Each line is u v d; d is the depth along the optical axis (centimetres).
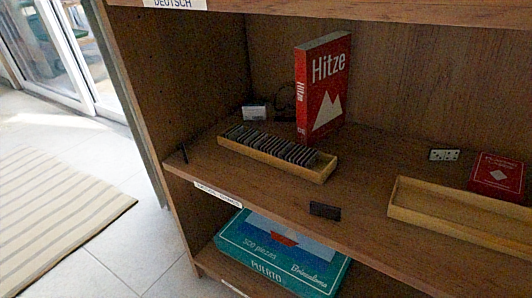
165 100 56.2
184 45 56.6
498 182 44.9
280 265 65.7
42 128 159.0
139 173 120.5
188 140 63.8
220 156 59.0
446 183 48.2
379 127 62.8
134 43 48.3
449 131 55.2
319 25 59.1
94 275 83.9
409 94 55.9
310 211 44.7
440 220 39.5
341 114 62.2
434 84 52.6
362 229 42.1
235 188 51.1
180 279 80.8
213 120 68.7
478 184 45.1
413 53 52.1
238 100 74.4
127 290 79.4
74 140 146.1
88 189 113.1
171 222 97.7
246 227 75.1
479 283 34.6
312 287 61.1
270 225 75.0
